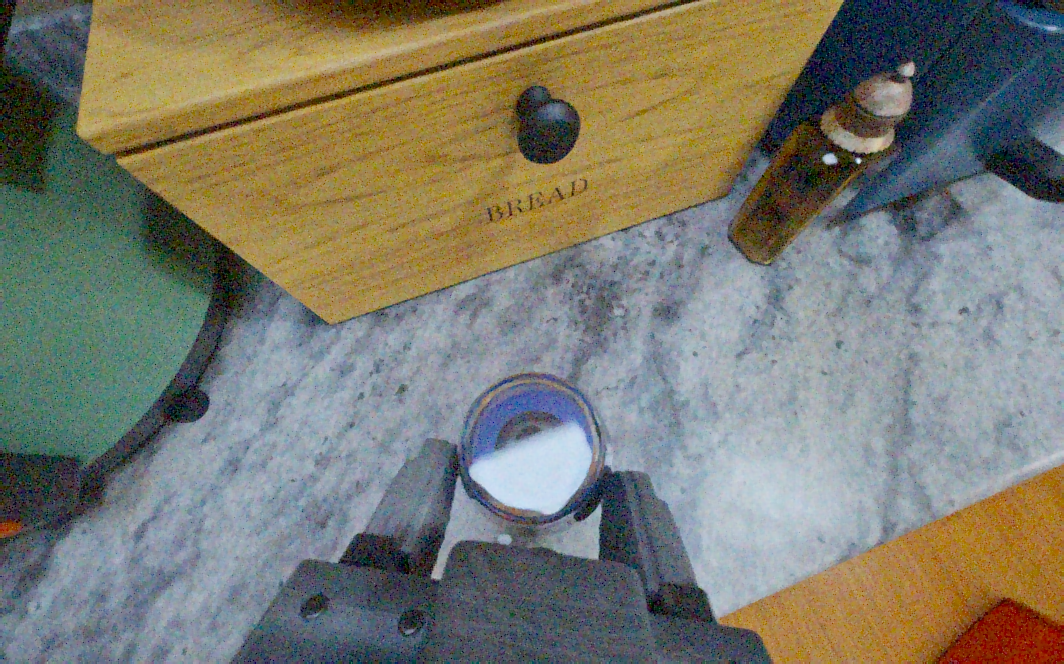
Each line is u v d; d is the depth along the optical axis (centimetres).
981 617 97.1
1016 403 28.2
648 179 29.6
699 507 26.3
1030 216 34.1
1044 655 82.9
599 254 34.2
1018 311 30.9
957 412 28.1
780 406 28.7
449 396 29.8
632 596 5.7
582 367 30.4
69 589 25.8
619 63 20.1
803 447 27.6
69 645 24.6
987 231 33.7
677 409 28.9
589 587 5.7
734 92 24.7
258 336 32.3
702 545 25.5
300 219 21.8
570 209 29.5
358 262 26.6
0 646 24.7
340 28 16.7
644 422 28.6
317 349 31.7
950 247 33.3
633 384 29.7
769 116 28.0
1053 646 83.6
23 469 21.2
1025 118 26.3
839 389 29.0
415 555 9.5
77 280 21.0
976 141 26.9
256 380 30.9
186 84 15.6
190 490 27.9
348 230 23.7
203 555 26.3
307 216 21.8
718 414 28.6
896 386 29.0
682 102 24.0
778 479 26.8
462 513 26.7
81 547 26.7
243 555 26.2
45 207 19.7
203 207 19.2
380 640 6.6
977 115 23.5
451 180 23.1
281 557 26.1
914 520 25.6
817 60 29.5
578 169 26.0
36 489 21.4
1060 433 27.3
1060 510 105.6
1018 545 102.9
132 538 26.8
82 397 22.5
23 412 20.4
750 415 28.5
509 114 20.5
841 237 34.0
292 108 16.9
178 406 28.9
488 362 30.8
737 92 24.8
